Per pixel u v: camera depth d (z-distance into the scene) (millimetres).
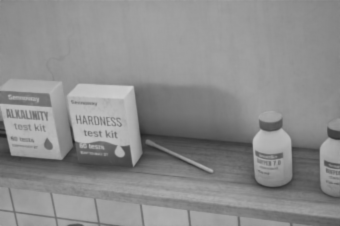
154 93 1498
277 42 1363
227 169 1396
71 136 1564
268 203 1291
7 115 1479
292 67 1375
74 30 1498
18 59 1575
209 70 1435
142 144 1506
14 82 1483
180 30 1419
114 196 1378
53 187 1418
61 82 1465
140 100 1517
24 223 1761
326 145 1268
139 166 1436
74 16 1484
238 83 1426
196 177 1383
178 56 1444
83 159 1462
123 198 1373
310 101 1392
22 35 1545
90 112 1409
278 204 1286
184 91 1473
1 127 1630
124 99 1378
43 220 1736
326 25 1319
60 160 1485
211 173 1390
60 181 1418
